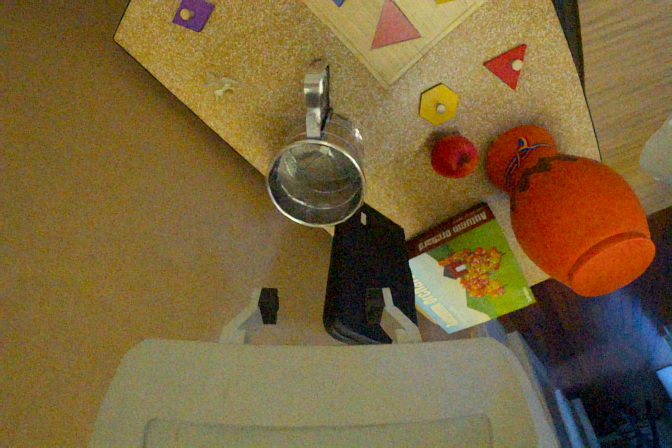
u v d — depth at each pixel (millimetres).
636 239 201
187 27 315
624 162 563
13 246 178
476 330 1067
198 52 342
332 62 346
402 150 419
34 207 202
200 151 409
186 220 334
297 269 456
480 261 484
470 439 96
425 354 126
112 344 208
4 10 231
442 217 495
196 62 350
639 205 221
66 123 256
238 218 408
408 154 422
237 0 301
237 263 366
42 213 206
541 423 93
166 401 100
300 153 434
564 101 346
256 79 364
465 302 566
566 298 1779
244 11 309
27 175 206
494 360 122
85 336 194
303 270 466
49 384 159
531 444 86
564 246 243
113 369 199
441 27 299
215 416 98
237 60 348
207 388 107
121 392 100
